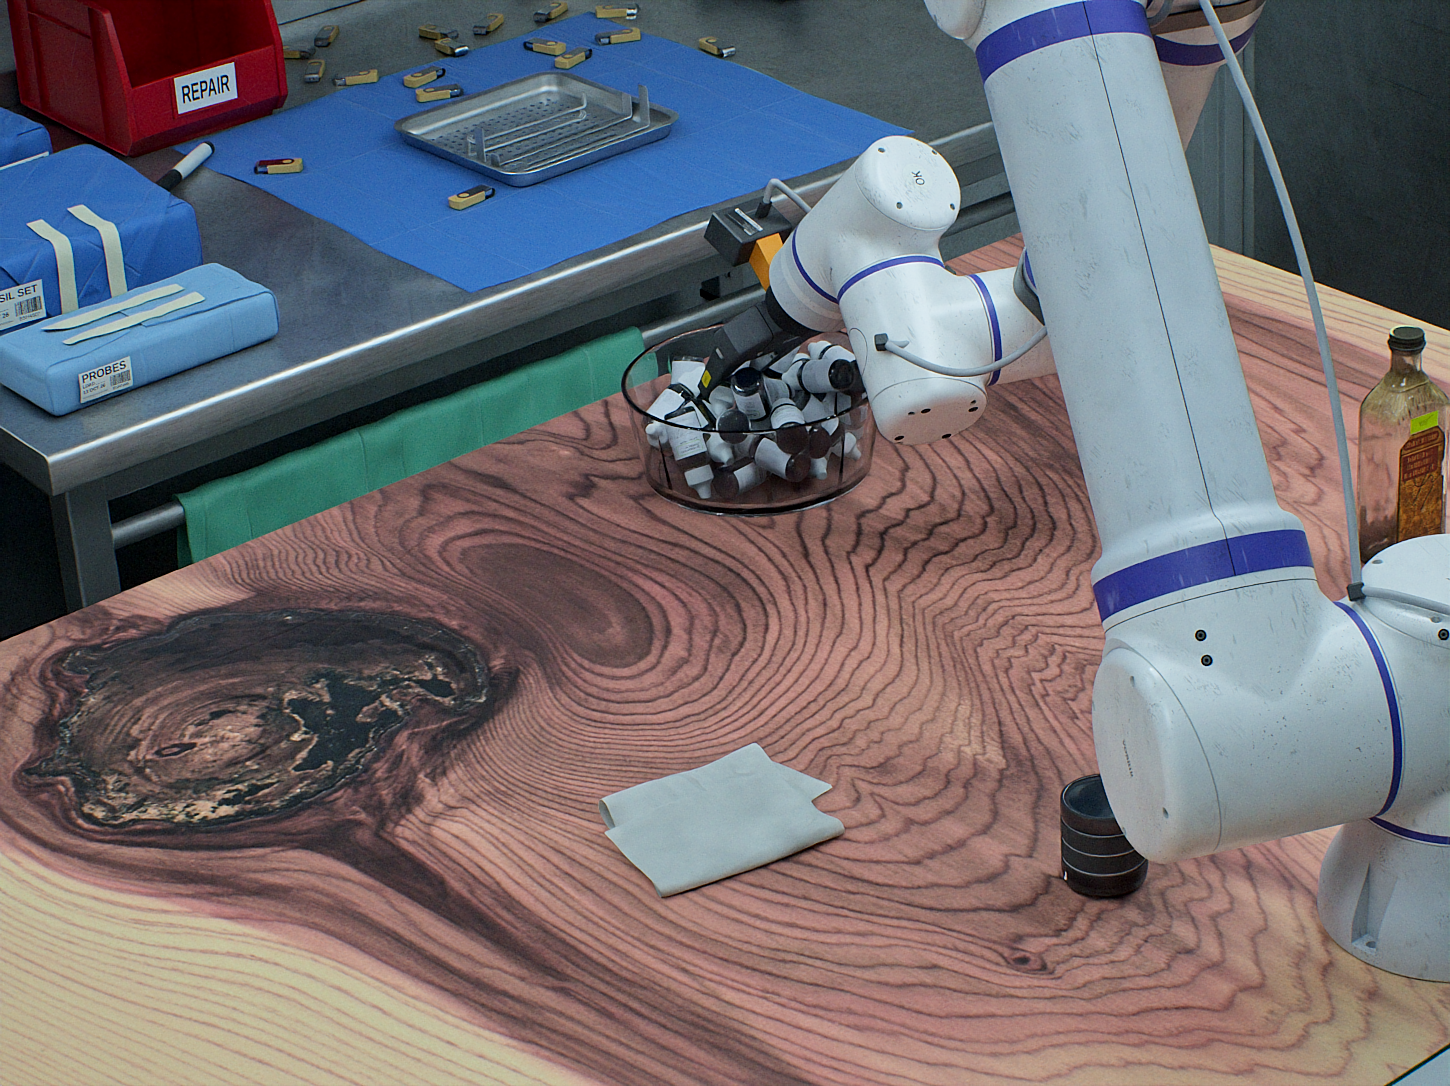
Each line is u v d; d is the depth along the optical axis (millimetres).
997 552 3200
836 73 4107
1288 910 2659
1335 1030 2519
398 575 3227
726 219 3266
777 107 4016
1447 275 5190
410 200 3827
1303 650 2461
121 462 3359
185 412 3388
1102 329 2511
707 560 3218
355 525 3321
